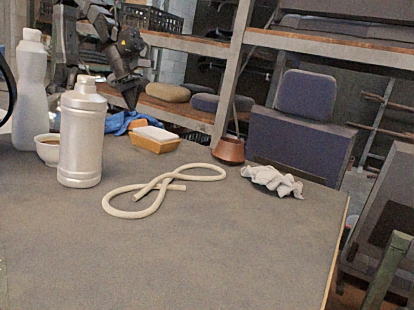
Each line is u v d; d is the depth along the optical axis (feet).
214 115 5.413
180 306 1.178
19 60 2.135
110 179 2.138
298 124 4.435
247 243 1.686
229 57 4.482
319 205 2.391
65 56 3.507
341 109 15.144
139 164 2.510
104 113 1.862
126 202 1.871
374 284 2.916
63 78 3.569
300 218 2.108
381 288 2.892
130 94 3.267
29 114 2.228
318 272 1.552
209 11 17.554
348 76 14.734
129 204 1.855
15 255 1.274
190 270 1.387
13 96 1.759
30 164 2.128
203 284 1.316
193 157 2.946
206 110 5.468
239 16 4.302
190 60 18.716
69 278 1.209
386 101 12.741
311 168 4.612
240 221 1.910
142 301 1.167
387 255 2.815
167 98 5.740
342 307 4.896
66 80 3.589
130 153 2.722
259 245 1.689
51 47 10.069
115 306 1.122
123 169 2.349
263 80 16.762
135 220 1.698
